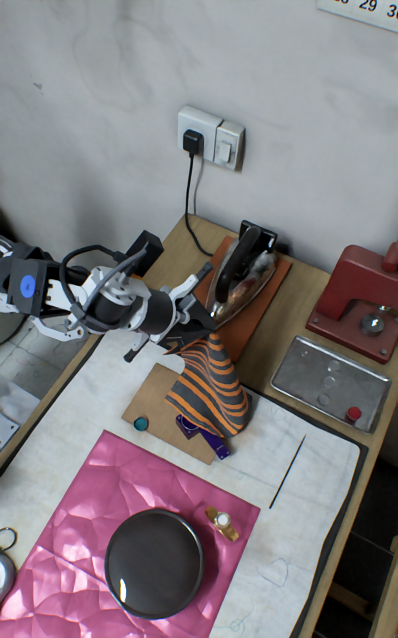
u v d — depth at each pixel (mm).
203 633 747
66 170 1367
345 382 977
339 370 990
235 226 1196
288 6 763
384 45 736
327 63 798
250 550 807
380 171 894
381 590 1510
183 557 741
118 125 1137
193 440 895
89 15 954
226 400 835
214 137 983
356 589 1510
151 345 995
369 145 867
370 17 715
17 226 1766
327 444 899
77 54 1041
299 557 803
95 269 559
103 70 1038
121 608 761
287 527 826
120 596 714
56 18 998
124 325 605
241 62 870
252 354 1008
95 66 1041
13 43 1109
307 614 777
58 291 565
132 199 1317
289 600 772
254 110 930
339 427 933
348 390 968
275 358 1004
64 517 826
